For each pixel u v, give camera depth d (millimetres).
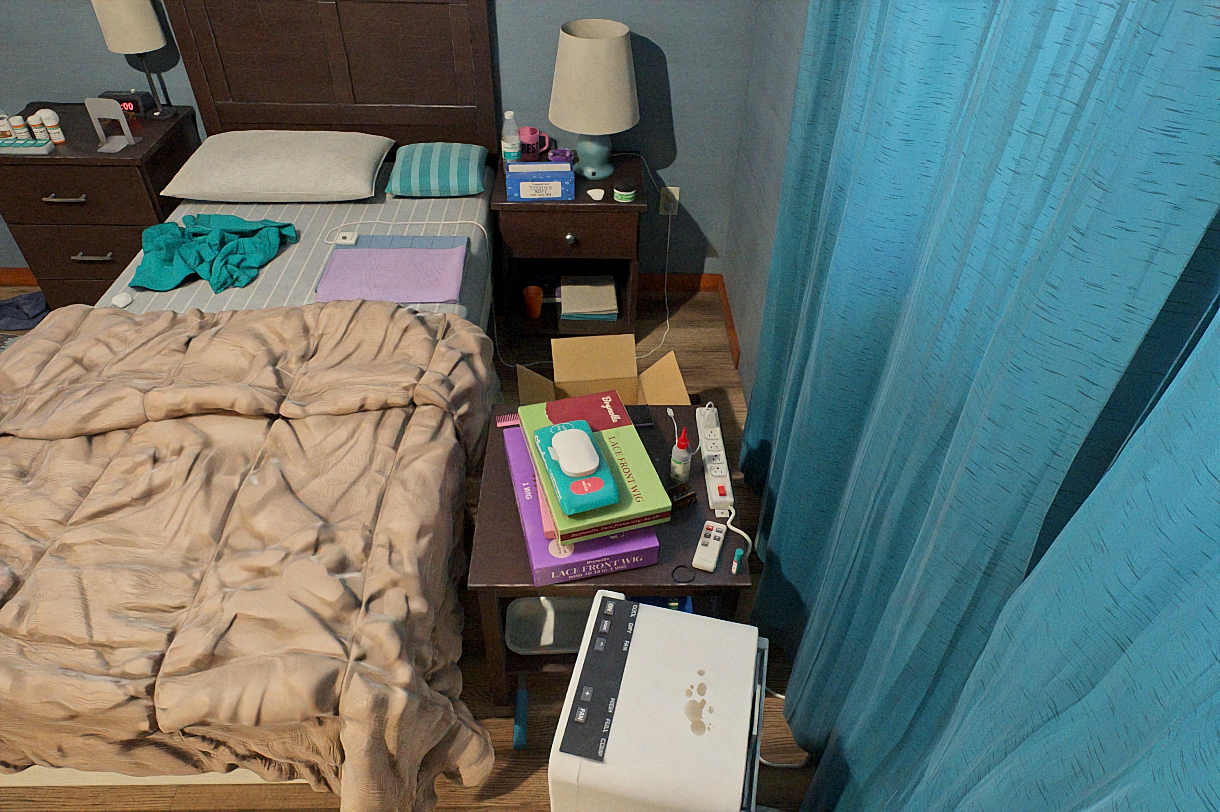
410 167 2499
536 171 2526
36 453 1626
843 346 1319
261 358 1808
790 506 1627
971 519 872
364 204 2505
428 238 2327
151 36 2431
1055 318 699
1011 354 754
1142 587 576
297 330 1879
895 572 1240
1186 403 538
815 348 1389
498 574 1553
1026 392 755
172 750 1373
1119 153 606
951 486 887
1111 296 657
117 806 1684
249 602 1344
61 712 1263
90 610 1336
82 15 2523
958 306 984
